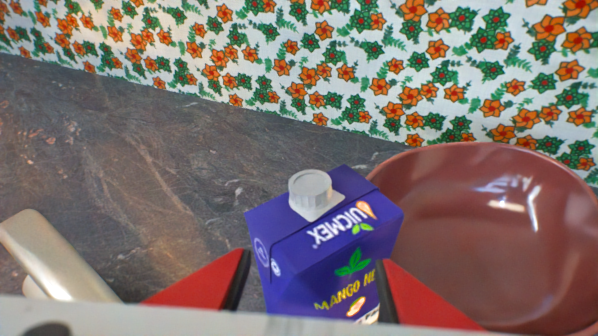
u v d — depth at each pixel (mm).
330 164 400
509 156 326
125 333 57
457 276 302
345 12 352
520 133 369
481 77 348
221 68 438
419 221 333
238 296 108
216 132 434
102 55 487
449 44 340
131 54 470
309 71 403
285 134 431
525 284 296
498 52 331
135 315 61
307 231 143
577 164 370
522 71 334
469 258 313
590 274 268
